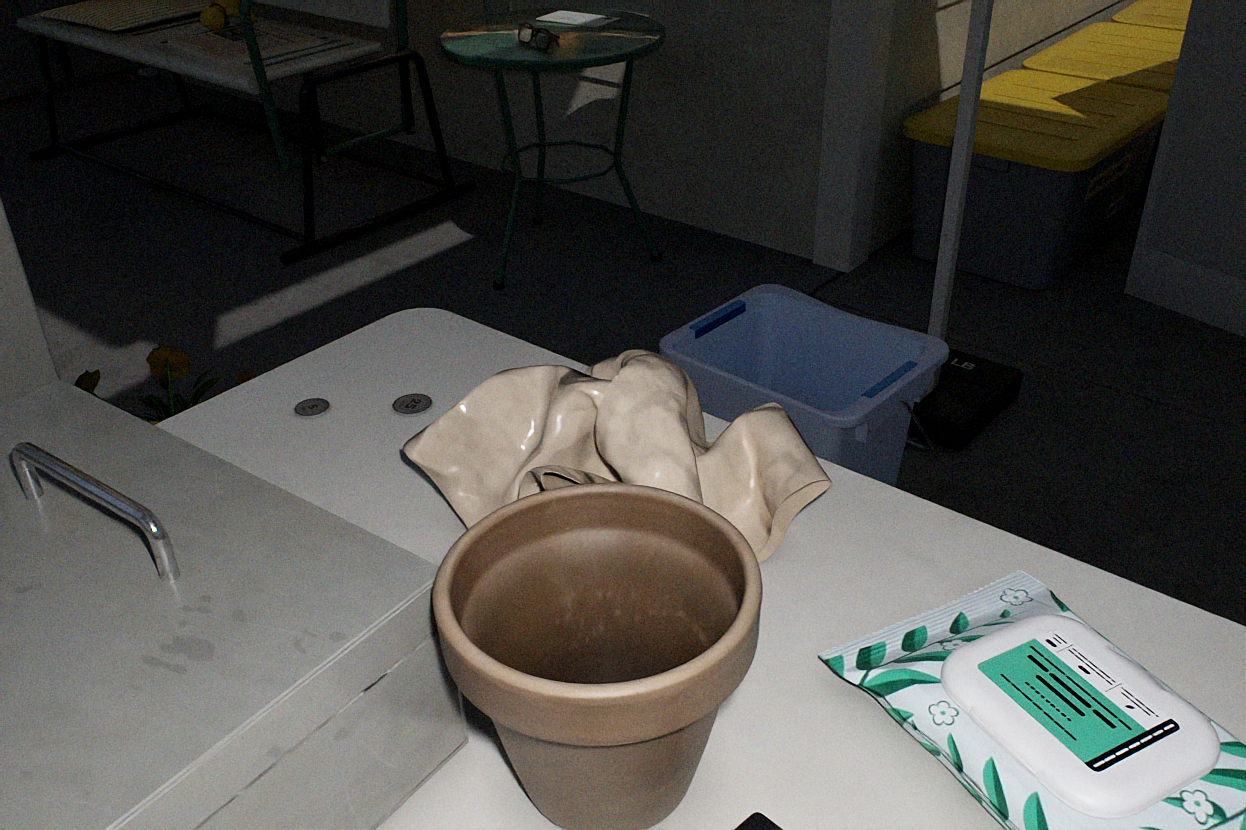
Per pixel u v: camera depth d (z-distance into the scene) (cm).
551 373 55.6
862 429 146.7
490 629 41.6
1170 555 169.5
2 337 118.3
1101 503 180.9
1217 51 212.3
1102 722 41.5
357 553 41.7
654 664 44.9
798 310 170.0
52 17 305.6
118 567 41.3
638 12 266.4
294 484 61.3
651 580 43.9
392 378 70.9
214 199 307.1
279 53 271.3
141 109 381.8
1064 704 42.2
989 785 41.0
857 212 250.7
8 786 32.8
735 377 150.5
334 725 38.2
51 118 337.4
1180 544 171.6
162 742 34.1
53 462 42.4
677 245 272.7
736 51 253.2
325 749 38.2
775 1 241.3
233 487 45.5
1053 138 237.3
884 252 266.3
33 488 44.9
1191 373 215.2
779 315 172.8
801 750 44.8
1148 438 196.5
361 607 39.1
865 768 43.9
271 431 66.0
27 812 32.0
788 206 262.3
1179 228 230.1
